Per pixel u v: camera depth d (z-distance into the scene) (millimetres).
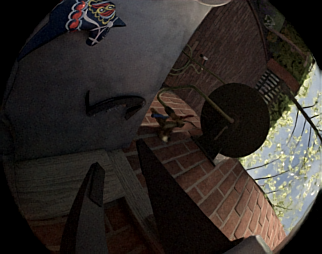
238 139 545
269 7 710
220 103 590
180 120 571
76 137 218
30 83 96
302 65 1836
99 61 148
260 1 741
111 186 238
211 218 381
